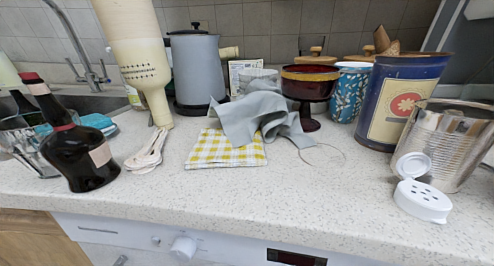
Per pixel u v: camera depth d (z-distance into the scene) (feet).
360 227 0.669
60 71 2.975
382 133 1.051
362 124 1.144
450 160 0.736
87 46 2.745
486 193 0.817
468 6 1.259
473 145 0.692
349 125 1.430
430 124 0.738
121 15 1.008
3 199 0.926
